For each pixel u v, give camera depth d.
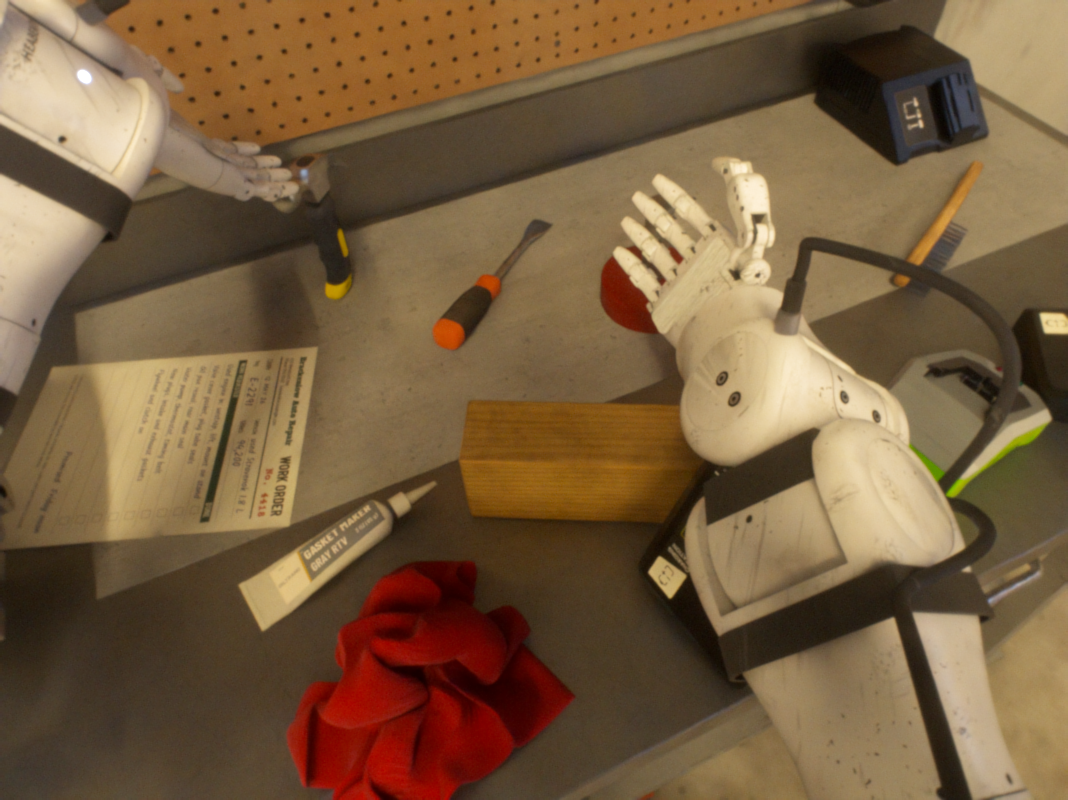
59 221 0.358
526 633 0.584
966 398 0.648
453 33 0.827
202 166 0.541
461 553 0.644
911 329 0.792
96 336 0.827
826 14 1.058
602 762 0.535
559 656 0.584
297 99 0.810
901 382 0.664
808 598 0.300
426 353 0.793
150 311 0.849
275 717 0.562
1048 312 0.744
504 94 0.932
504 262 0.863
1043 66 1.348
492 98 0.929
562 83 0.956
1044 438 0.698
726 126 1.050
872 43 1.023
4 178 0.339
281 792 0.529
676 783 1.336
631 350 0.786
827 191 0.947
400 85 0.842
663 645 0.587
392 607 0.596
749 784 1.331
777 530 0.324
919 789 0.263
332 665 0.586
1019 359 0.299
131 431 0.738
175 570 0.643
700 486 0.544
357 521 0.635
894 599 0.263
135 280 0.871
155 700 0.573
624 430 0.611
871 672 0.280
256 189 0.609
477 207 0.951
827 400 0.356
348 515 0.645
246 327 0.827
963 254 0.863
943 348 0.774
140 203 0.814
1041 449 0.691
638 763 0.551
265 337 0.817
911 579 0.275
